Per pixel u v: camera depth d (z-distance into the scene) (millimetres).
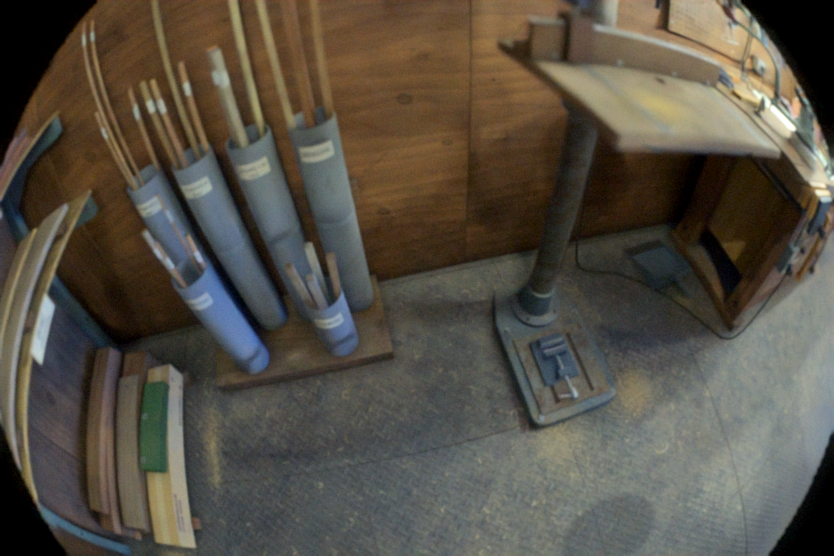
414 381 1179
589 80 398
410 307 1339
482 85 880
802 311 1170
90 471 735
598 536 837
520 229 1358
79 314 962
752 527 659
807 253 990
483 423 1086
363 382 1184
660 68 447
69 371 883
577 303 1311
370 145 962
